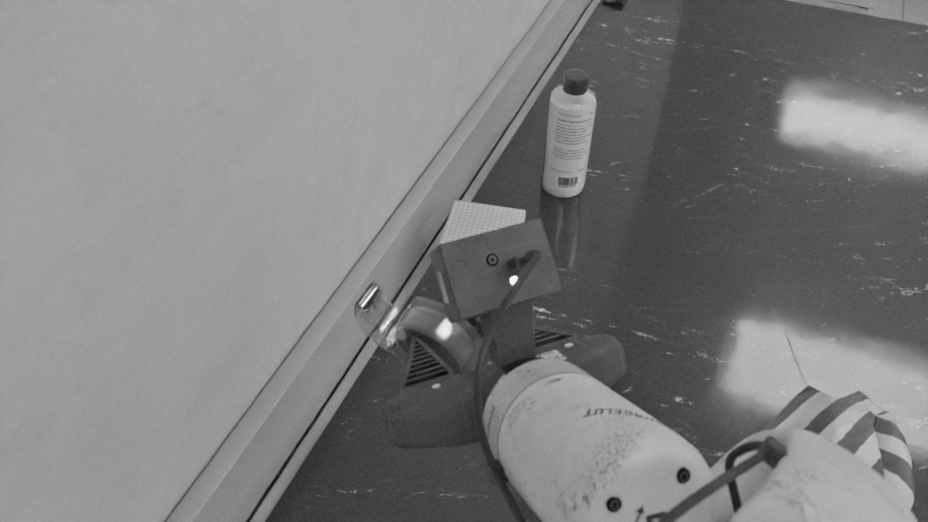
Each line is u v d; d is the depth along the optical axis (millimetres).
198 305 651
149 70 524
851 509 296
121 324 568
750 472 397
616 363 539
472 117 1140
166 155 563
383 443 851
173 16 531
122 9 488
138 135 531
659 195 1160
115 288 552
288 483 819
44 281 490
